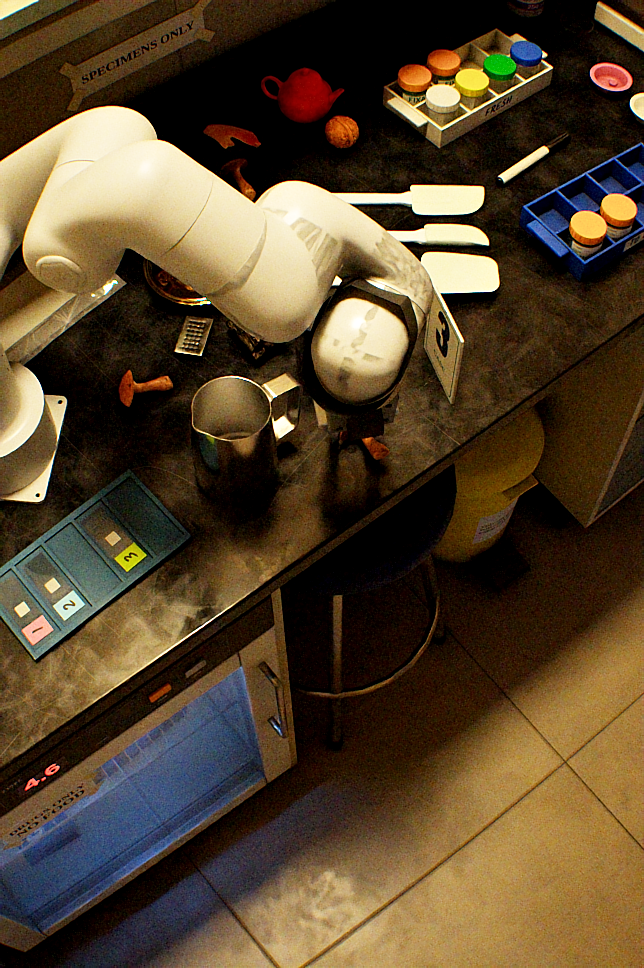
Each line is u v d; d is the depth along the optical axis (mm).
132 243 796
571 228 1269
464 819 1853
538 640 2005
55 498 1168
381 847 1831
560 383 1259
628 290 1298
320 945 1751
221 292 828
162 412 1217
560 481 1999
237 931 1761
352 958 1740
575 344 1260
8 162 953
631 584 2055
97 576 1122
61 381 1237
